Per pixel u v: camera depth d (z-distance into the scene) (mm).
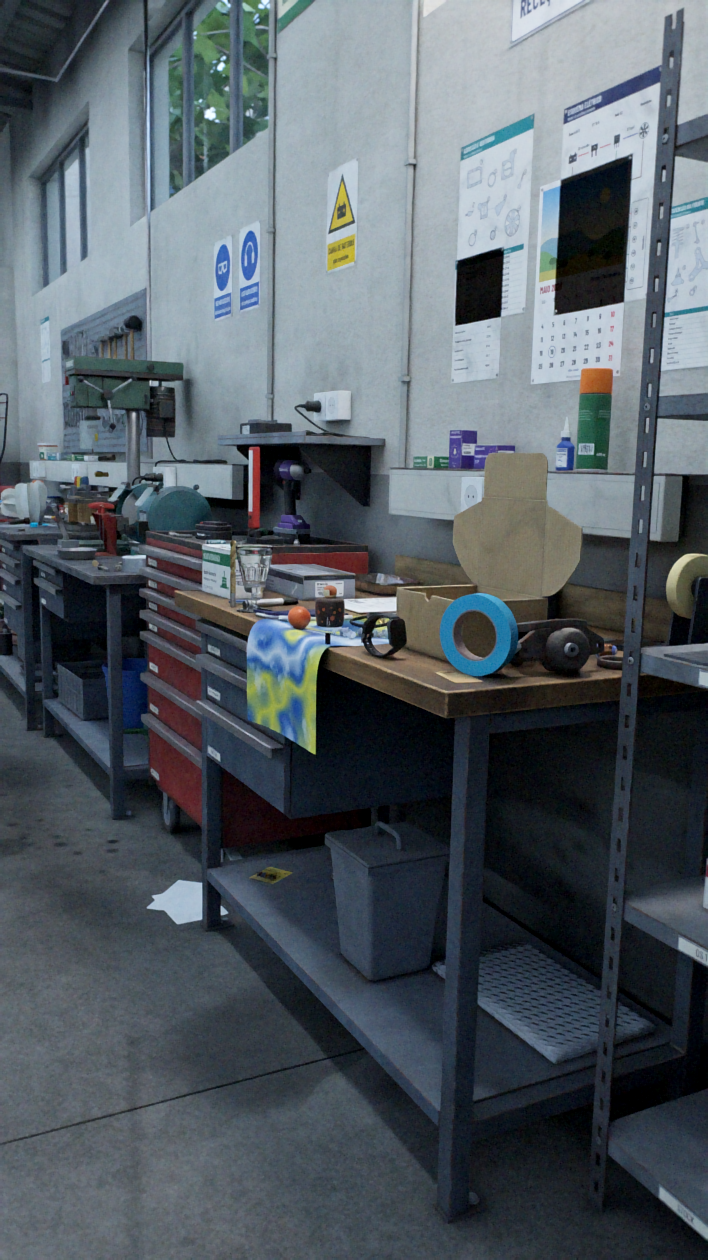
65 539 4116
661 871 2072
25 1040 2228
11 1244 1648
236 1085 2083
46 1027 2280
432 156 2663
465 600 1632
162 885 3061
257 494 2949
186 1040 2241
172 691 3155
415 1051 1902
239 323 3904
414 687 1598
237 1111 1999
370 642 1814
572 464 2199
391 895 2117
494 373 2476
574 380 2221
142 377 4309
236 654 2450
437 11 2604
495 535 1900
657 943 2093
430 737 2393
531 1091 1794
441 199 2637
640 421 1556
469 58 2494
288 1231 1689
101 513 4145
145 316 4897
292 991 2460
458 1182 1715
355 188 3034
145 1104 2015
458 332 2601
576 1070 1856
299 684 1935
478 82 2467
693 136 1437
